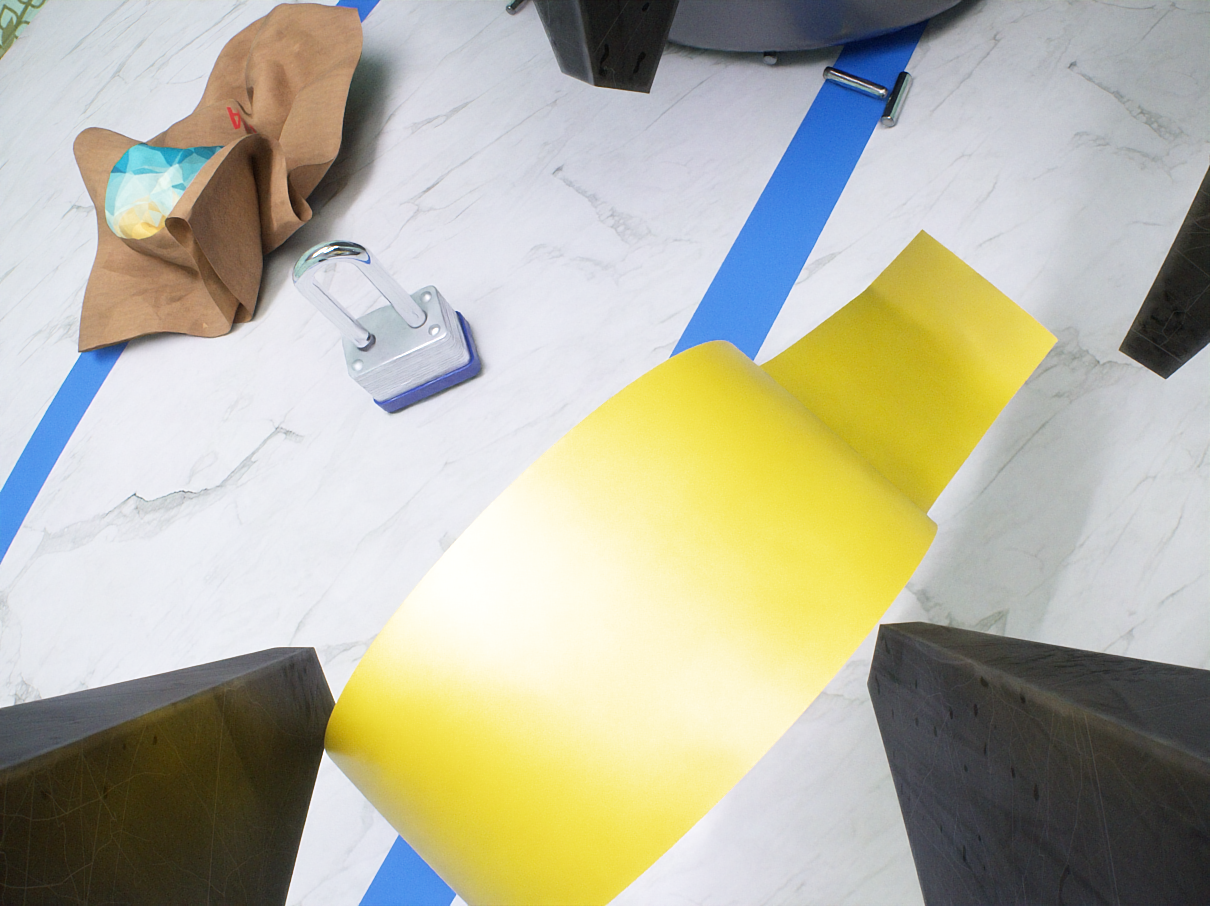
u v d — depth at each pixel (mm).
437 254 371
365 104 415
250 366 379
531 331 346
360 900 290
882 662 104
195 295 400
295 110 377
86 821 56
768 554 88
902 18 321
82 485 385
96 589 363
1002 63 333
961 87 334
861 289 316
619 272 345
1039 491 277
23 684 359
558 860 85
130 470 379
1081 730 53
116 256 412
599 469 89
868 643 277
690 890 265
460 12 421
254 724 87
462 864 94
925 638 91
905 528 98
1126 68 317
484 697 86
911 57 344
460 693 87
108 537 371
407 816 97
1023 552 272
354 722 95
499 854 89
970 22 343
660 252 343
